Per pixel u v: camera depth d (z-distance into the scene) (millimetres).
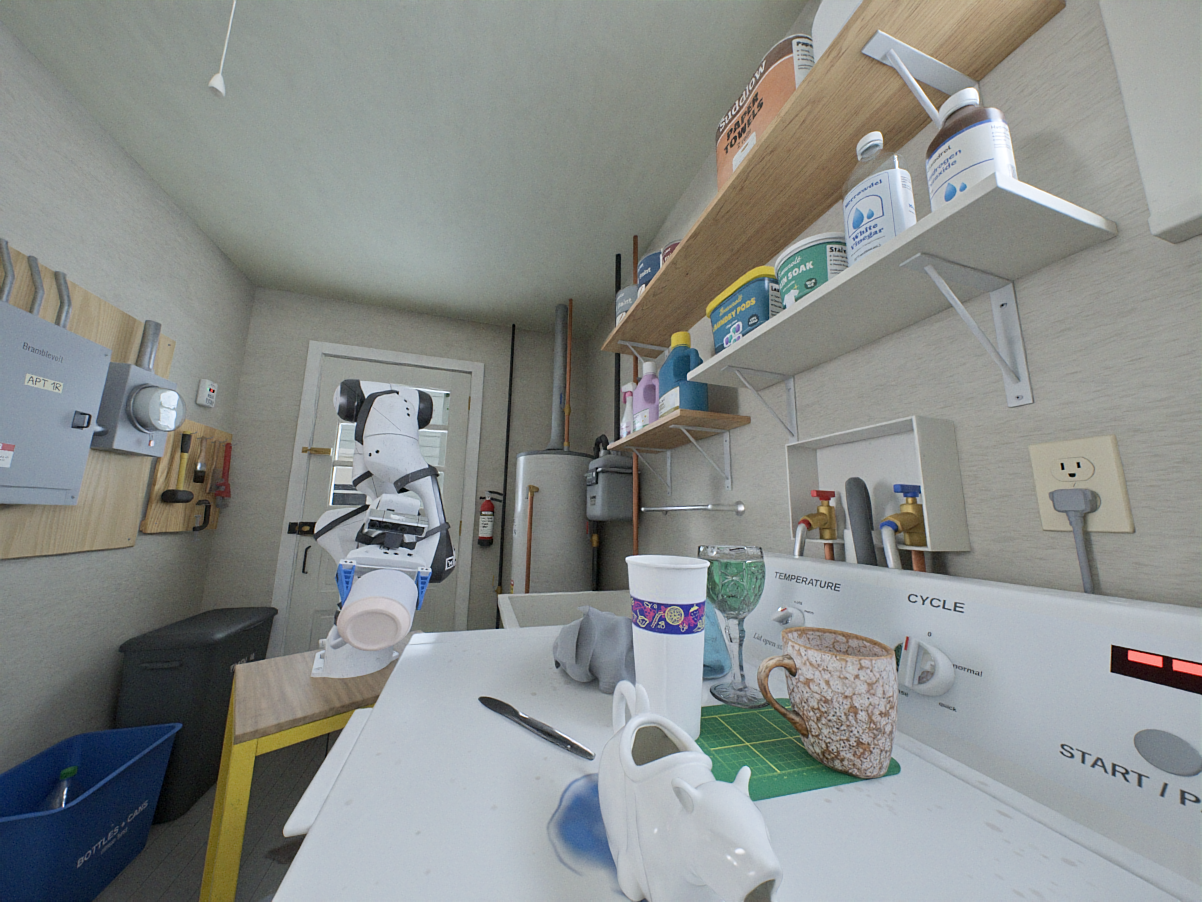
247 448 1972
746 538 982
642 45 986
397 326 2278
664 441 1259
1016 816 272
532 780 298
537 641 626
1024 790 298
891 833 255
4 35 974
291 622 1920
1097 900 212
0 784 1038
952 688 362
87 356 1117
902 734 379
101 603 1330
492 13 930
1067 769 284
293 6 926
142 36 992
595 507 1604
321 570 2001
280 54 1024
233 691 840
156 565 1552
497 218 1574
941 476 542
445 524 781
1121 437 418
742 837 155
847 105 601
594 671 457
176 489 1555
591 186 1411
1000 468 513
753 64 1022
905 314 602
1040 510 471
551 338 2555
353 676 836
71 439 1088
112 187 1273
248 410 1998
